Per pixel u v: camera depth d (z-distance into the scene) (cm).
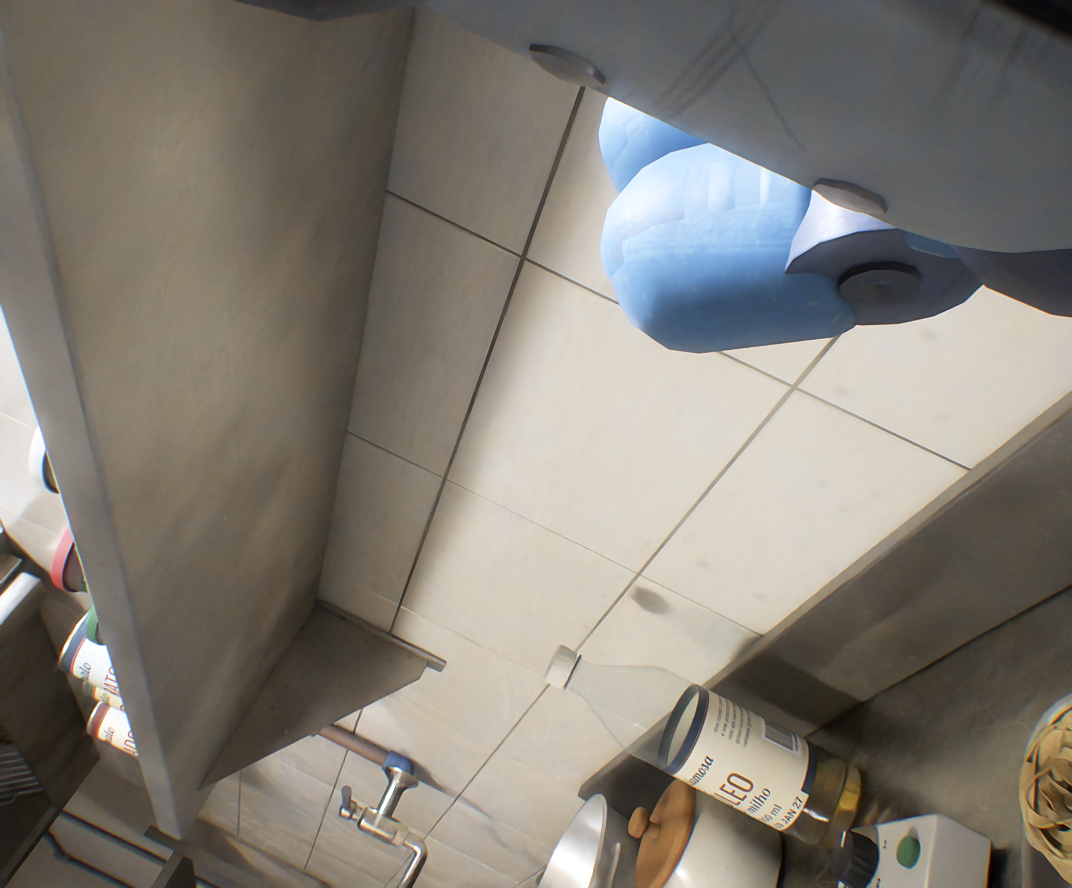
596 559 86.0
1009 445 56.8
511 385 72.1
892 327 55.1
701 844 81.4
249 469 62.4
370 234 62.9
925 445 60.9
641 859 87.1
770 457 67.1
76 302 33.2
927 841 56.6
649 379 65.9
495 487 83.5
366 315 72.6
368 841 201.4
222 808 233.7
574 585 90.9
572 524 83.2
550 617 97.6
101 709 103.1
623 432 71.2
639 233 6.4
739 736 74.8
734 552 77.1
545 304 64.3
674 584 84.0
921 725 71.5
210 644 75.8
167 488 50.1
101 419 39.2
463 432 79.3
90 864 437.9
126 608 54.3
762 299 6.1
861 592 71.0
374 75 50.0
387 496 92.0
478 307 67.1
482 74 53.0
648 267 6.4
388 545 99.5
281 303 52.9
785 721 90.0
